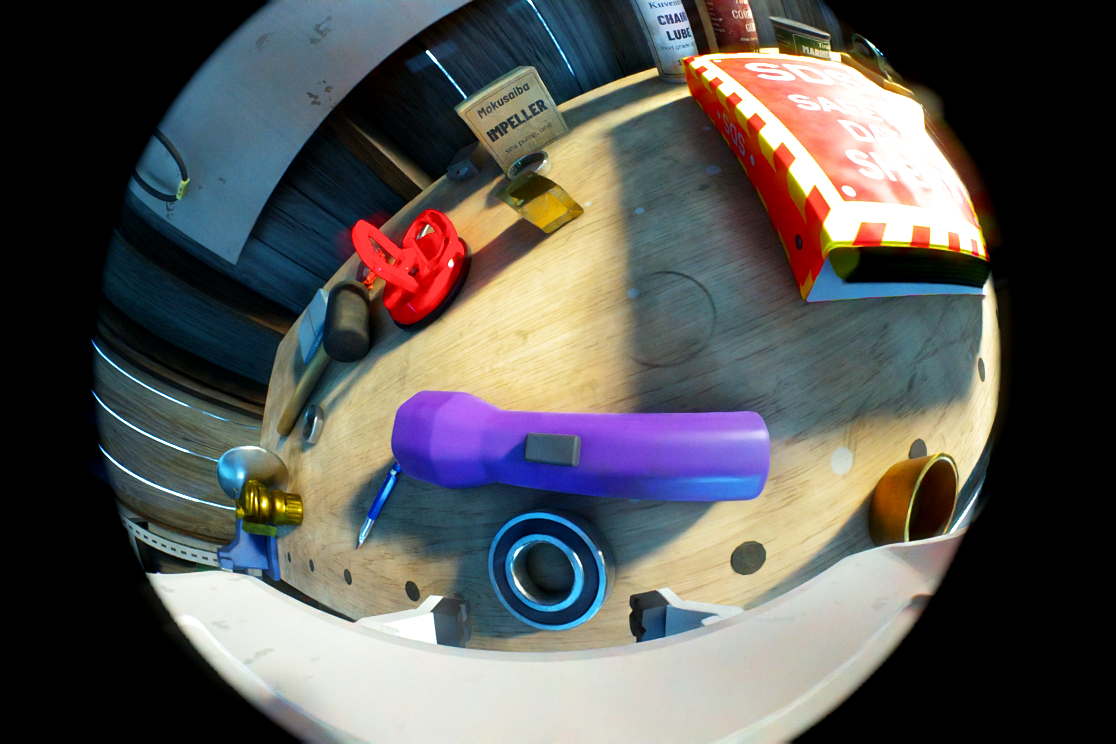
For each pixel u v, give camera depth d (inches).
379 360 11.69
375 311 13.56
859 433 3.64
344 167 16.25
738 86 5.50
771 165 4.66
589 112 11.93
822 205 3.53
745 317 5.69
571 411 6.91
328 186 17.00
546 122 10.95
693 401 5.70
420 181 17.49
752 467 3.53
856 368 4.03
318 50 6.17
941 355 2.52
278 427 14.47
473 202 12.85
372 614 7.28
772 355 5.15
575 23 10.75
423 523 7.69
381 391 10.84
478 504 7.11
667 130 8.94
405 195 17.32
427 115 15.12
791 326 5.09
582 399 6.89
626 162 9.18
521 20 10.24
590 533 5.16
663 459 4.14
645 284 7.17
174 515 13.91
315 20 4.20
